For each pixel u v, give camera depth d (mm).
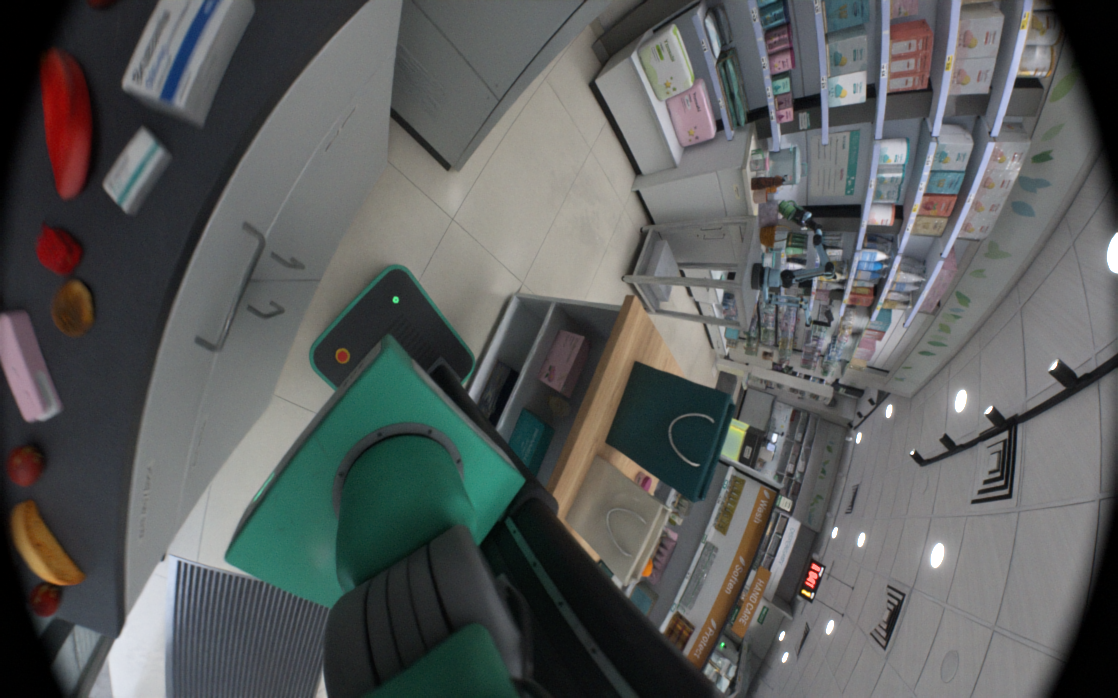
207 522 605
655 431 629
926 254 1053
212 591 596
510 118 1199
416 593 124
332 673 84
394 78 650
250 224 246
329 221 571
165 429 179
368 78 341
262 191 240
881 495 2234
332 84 260
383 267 980
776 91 981
